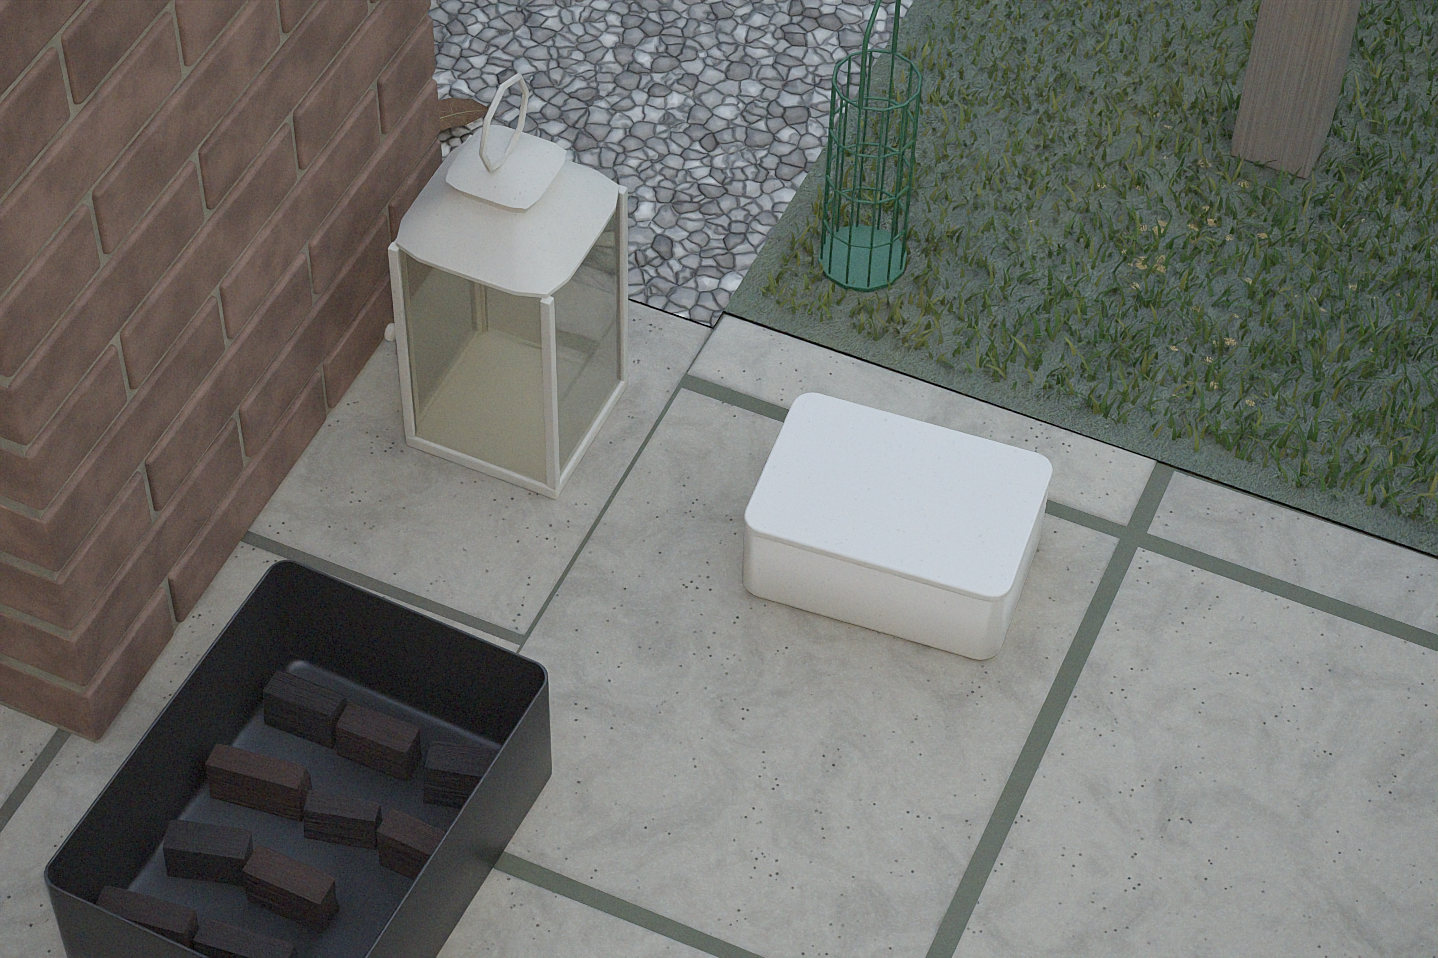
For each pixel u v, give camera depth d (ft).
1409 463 7.628
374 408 7.688
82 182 6.009
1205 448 7.648
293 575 6.904
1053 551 7.430
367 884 6.766
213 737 6.895
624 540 7.433
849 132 8.366
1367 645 7.263
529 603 7.297
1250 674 7.203
